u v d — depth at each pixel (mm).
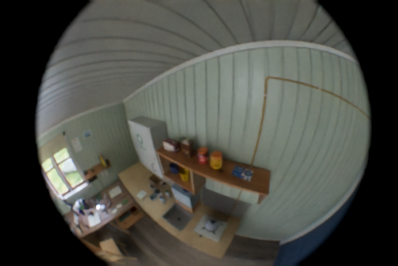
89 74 243
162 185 1351
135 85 839
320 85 255
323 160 312
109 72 356
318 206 304
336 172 223
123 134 1497
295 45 255
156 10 129
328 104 249
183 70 645
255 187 442
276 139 481
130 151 1655
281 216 565
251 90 485
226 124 617
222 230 691
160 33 245
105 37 128
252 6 130
